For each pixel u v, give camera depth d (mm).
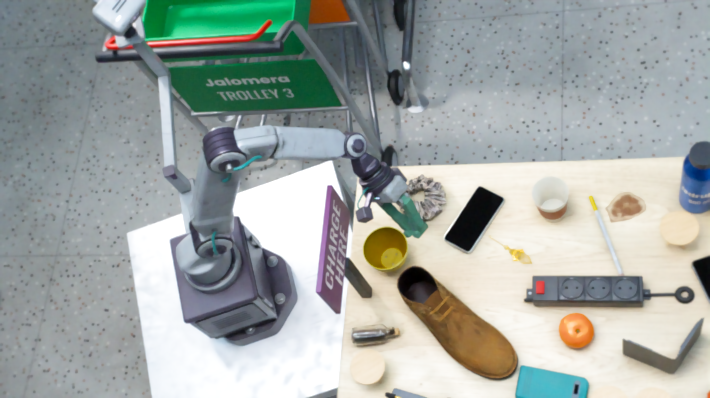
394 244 2119
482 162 3215
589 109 3194
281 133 1673
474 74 3357
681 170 2037
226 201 1770
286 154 1681
